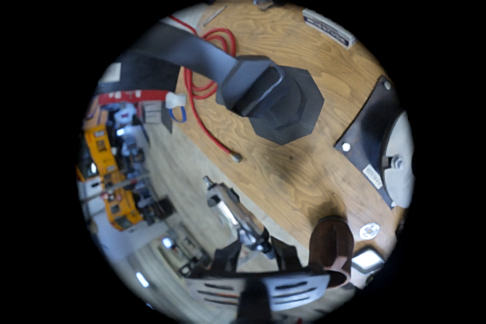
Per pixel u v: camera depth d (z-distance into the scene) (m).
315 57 0.177
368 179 0.187
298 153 0.285
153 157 4.469
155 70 0.948
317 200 0.290
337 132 0.215
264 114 0.222
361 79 0.139
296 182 0.313
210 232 3.109
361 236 0.221
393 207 0.147
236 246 0.150
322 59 0.170
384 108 0.124
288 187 0.332
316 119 0.226
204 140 0.486
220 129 0.412
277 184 0.351
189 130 0.532
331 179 0.253
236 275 0.090
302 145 0.273
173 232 4.349
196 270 0.095
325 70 0.179
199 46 0.084
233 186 1.783
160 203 4.576
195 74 0.395
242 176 0.424
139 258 6.185
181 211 4.233
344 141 0.203
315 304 1.689
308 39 0.162
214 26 0.261
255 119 0.237
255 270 2.495
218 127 0.415
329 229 0.223
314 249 0.213
